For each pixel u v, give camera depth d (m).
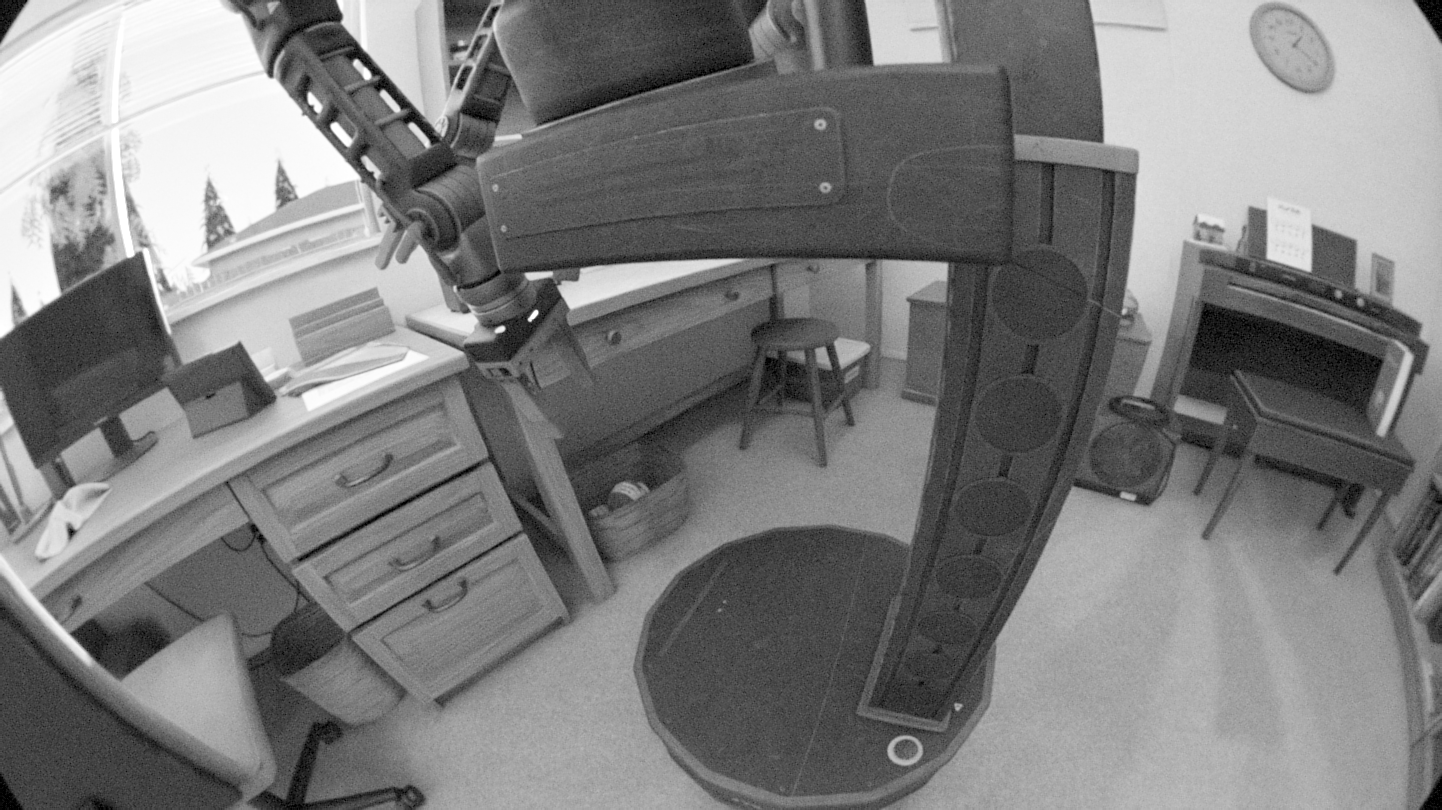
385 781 0.579
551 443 0.860
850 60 0.270
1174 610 0.732
